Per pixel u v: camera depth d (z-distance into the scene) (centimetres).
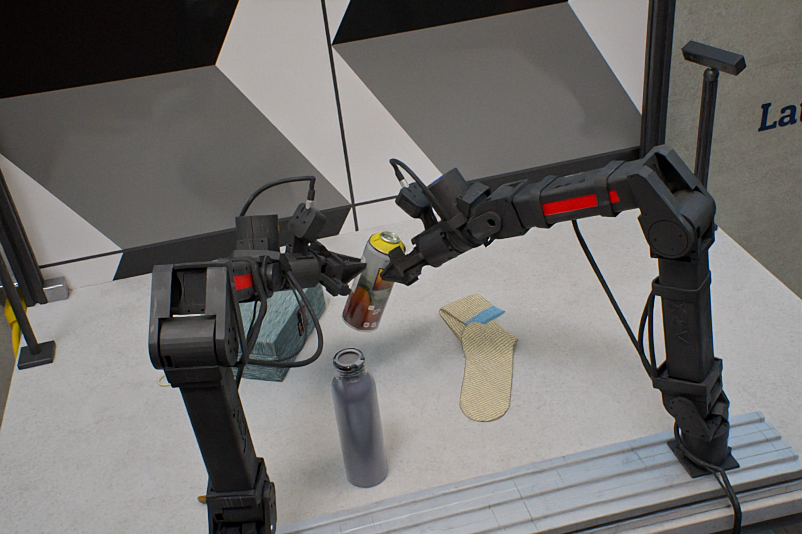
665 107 198.6
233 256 128.0
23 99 171.3
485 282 179.3
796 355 152.4
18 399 163.8
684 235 108.7
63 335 179.1
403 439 144.5
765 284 169.6
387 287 146.0
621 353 156.9
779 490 128.1
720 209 247.5
